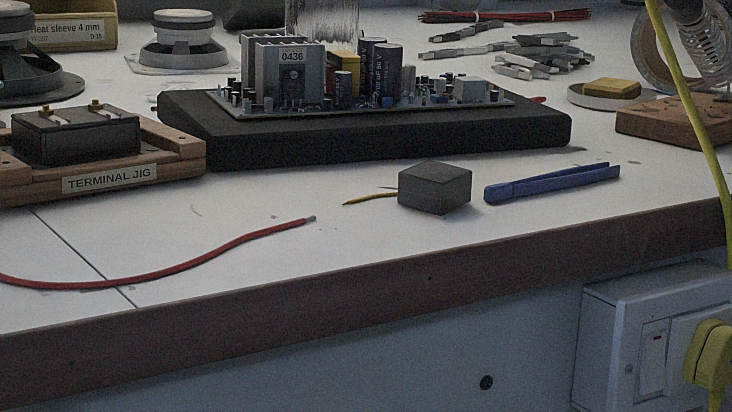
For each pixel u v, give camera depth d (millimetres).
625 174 732
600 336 647
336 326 546
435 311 580
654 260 667
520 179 678
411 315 571
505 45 1094
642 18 995
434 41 1226
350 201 645
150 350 492
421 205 635
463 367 619
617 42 1286
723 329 647
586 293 653
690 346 655
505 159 757
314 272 538
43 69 957
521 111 794
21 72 870
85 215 608
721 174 678
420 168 646
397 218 623
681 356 656
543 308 642
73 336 469
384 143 736
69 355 471
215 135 692
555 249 617
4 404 461
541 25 1398
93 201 632
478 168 732
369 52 797
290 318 529
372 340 577
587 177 701
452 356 612
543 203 662
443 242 587
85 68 1011
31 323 468
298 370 556
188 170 676
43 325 466
